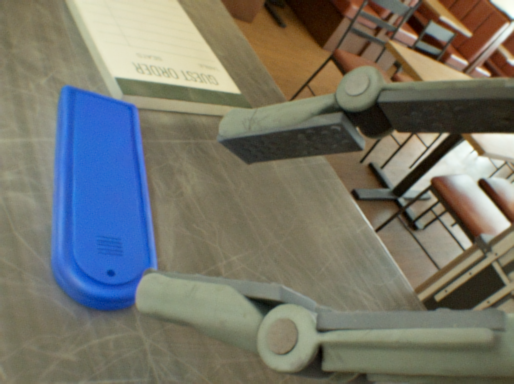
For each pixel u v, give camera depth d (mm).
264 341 103
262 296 109
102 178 185
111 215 176
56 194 170
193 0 375
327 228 271
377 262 278
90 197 175
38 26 237
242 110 158
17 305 141
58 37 241
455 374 89
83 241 161
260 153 161
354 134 142
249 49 374
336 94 139
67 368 138
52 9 254
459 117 125
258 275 213
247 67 350
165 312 124
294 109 145
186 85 267
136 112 225
